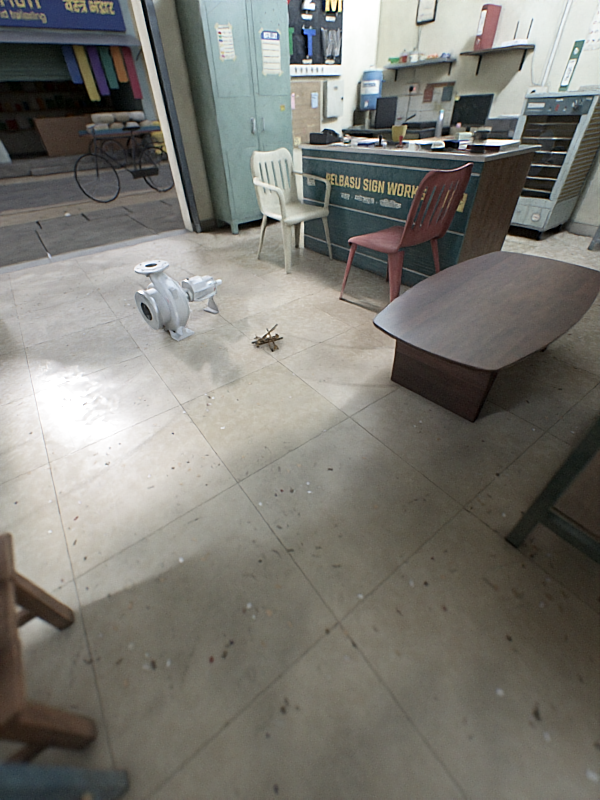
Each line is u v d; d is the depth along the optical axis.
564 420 1.512
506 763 0.747
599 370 1.768
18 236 4.371
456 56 3.685
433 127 4.046
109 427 1.609
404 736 0.785
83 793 0.609
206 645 0.936
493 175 2.017
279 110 3.559
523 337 1.305
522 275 1.745
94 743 0.800
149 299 2.025
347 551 1.115
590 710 0.804
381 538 1.142
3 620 0.645
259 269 3.088
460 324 1.400
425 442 1.452
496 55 3.416
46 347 2.201
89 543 1.175
